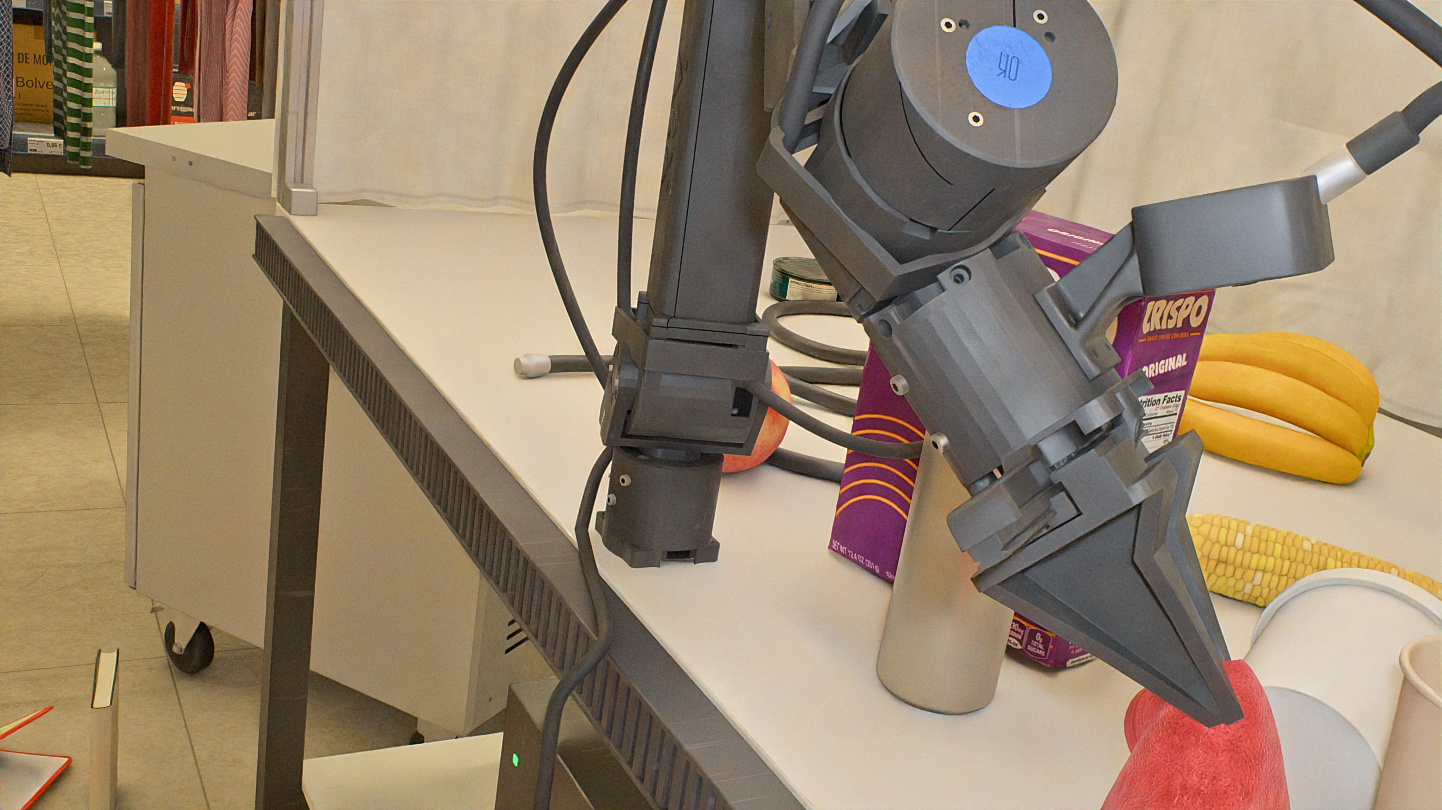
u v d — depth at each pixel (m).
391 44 1.498
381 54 1.498
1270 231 0.368
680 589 0.750
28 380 3.364
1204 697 0.414
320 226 1.395
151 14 2.748
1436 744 0.459
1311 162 1.393
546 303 1.250
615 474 0.771
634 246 1.522
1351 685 0.576
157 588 2.163
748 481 0.914
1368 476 1.128
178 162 1.952
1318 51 1.393
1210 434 1.107
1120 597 0.416
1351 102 1.355
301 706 1.625
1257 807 0.410
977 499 0.354
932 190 0.371
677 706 0.643
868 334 0.432
